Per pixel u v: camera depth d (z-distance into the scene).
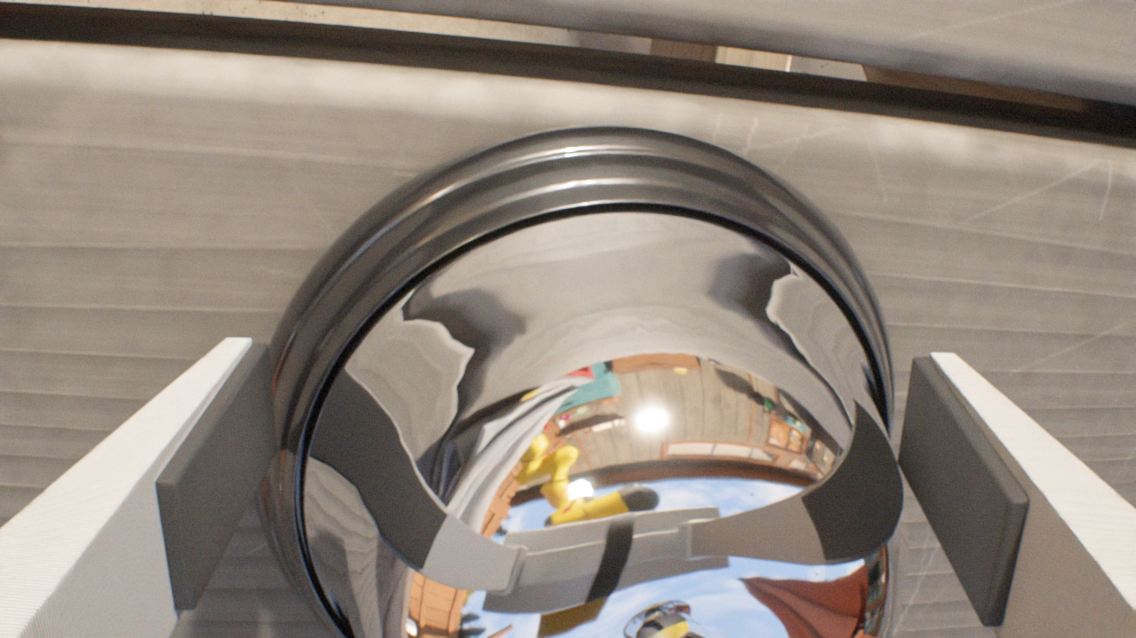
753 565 0.100
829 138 0.138
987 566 0.097
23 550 0.079
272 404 0.125
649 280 0.113
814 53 0.135
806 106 0.140
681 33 0.130
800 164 0.138
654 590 0.099
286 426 0.127
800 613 0.103
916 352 0.152
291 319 0.128
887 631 0.113
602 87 0.134
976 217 0.146
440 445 0.105
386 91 0.126
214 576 0.145
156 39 0.127
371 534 0.109
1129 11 0.138
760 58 0.494
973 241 0.147
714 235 0.122
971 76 0.140
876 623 0.110
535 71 0.136
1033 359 0.157
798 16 0.130
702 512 0.099
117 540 0.086
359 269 0.124
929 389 0.116
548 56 0.148
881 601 0.109
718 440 0.100
